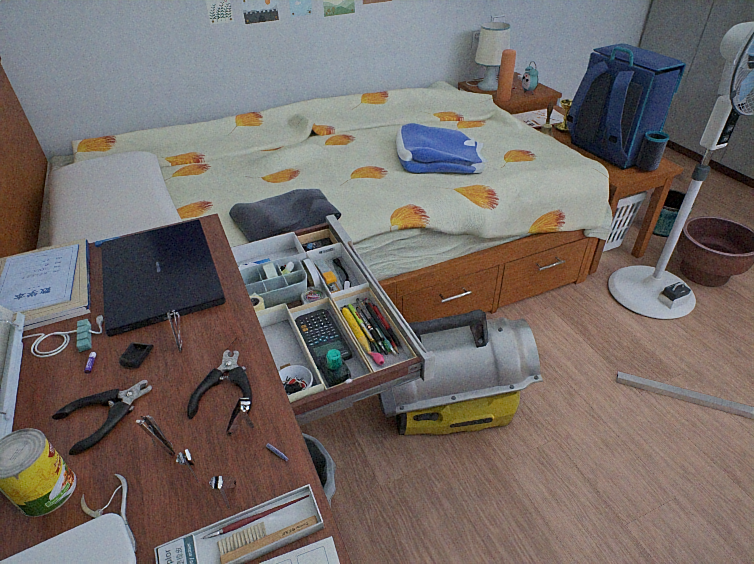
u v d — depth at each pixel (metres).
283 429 0.806
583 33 2.933
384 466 1.573
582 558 1.352
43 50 1.962
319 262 1.277
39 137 2.126
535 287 2.099
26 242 1.592
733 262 2.020
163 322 1.002
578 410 1.712
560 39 2.893
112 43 2.039
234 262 1.148
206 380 0.867
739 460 1.557
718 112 1.644
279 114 2.248
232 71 2.283
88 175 1.656
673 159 3.083
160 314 0.991
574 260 2.100
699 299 2.118
